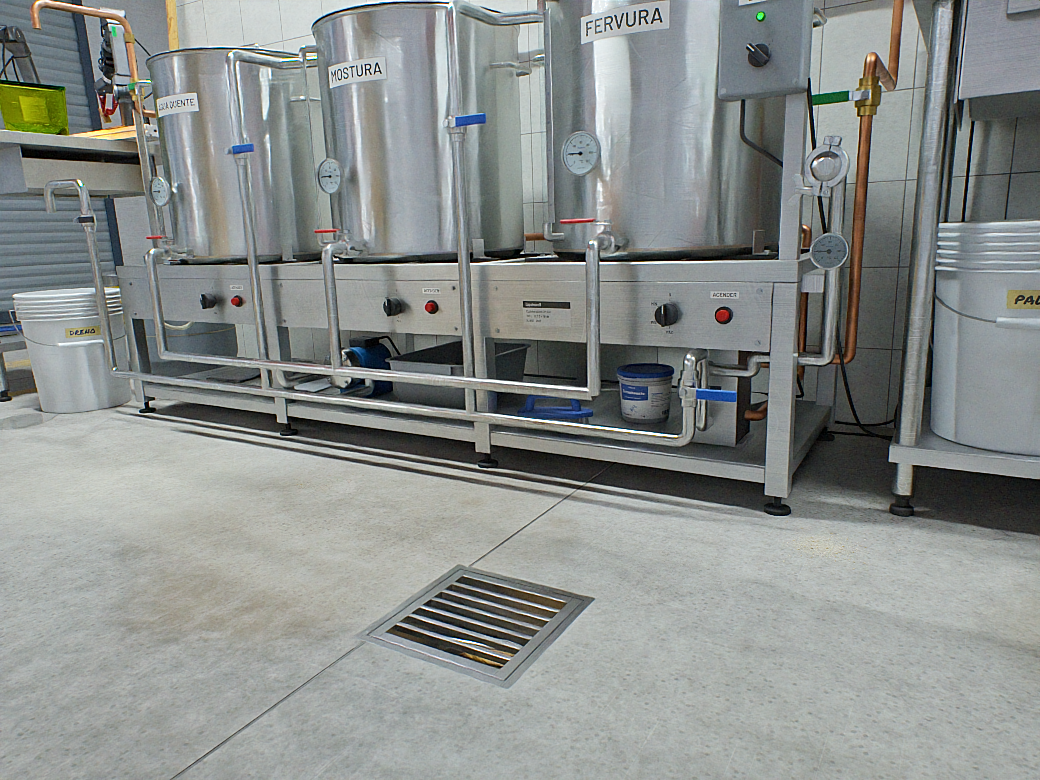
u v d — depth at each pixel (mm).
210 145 1988
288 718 828
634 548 1224
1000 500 1373
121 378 2448
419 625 1074
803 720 794
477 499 1472
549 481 1560
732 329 1309
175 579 1177
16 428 2189
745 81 1176
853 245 1393
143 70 5905
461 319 1556
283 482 1618
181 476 1687
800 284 1265
